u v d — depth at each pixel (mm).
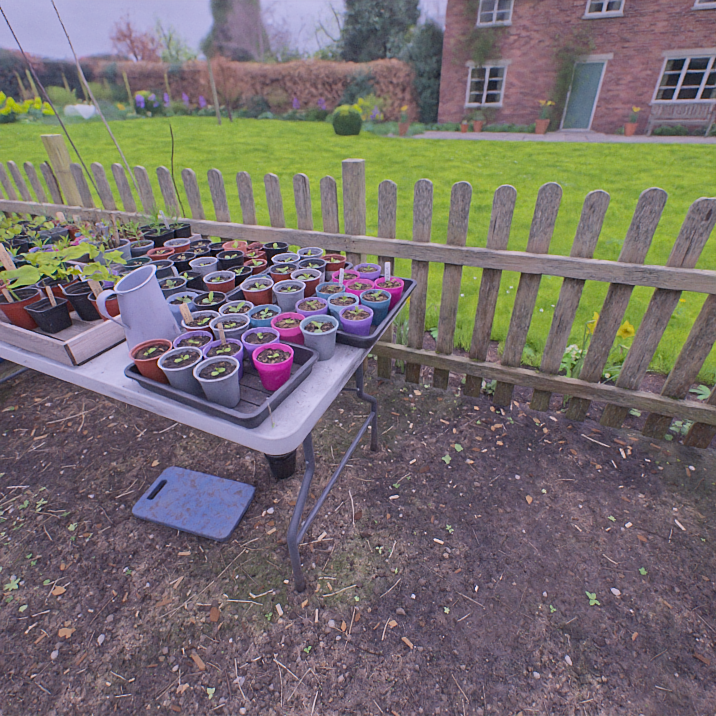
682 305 2664
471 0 13017
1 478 1575
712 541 1295
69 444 1724
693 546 1281
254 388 847
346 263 1337
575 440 1681
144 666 1040
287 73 17218
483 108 14312
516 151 9735
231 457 1642
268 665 1038
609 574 1213
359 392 1330
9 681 1019
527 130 13624
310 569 1246
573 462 1583
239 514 1386
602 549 1280
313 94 17065
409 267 3345
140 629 1113
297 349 907
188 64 18979
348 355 952
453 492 1475
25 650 1077
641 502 1424
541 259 1431
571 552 1273
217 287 1146
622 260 1369
